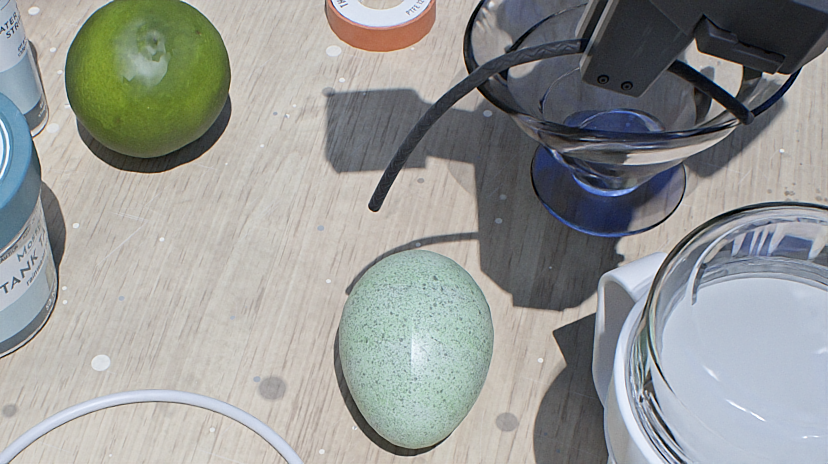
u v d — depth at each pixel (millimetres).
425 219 628
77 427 585
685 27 351
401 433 539
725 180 630
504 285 608
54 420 581
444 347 532
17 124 546
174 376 594
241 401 586
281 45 686
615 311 528
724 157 637
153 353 601
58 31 700
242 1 703
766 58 349
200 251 626
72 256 629
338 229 628
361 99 666
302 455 572
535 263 613
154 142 614
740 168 633
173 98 600
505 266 613
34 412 589
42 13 707
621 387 438
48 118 671
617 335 540
